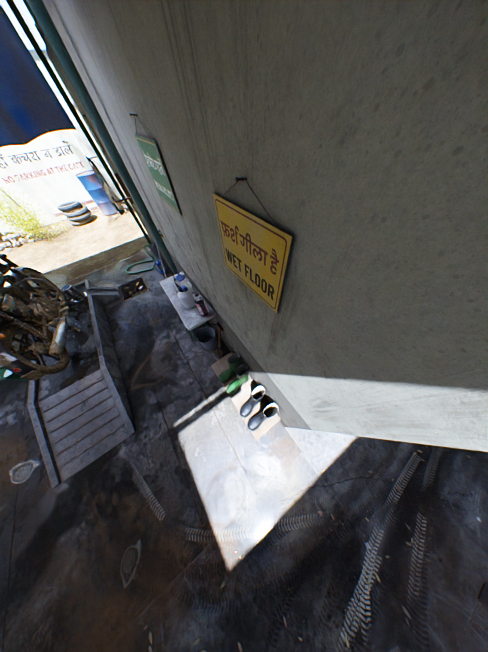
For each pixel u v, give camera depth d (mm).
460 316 159
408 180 141
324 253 245
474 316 151
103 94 760
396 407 286
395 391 270
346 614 1022
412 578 1078
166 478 1438
